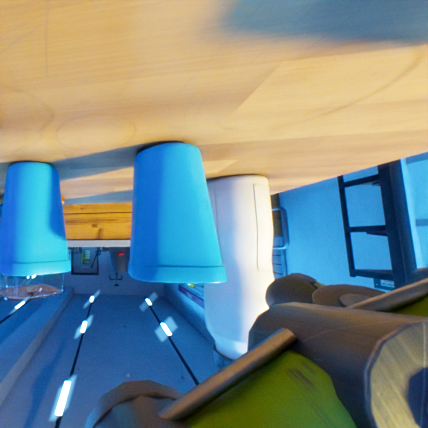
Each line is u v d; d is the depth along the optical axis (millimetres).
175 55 91
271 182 299
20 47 87
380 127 152
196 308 5217
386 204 1097
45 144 174
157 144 176
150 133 158
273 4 72
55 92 113
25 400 2949
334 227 1983
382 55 92
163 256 154
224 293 258
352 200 1831
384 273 1348
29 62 94
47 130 152
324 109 130
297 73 102
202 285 4761
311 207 2202
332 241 2004
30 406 2842
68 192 350
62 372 3567
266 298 70
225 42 85
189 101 122
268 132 158
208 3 71
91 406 2832
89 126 147
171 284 7290
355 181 1475
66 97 117
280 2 71
